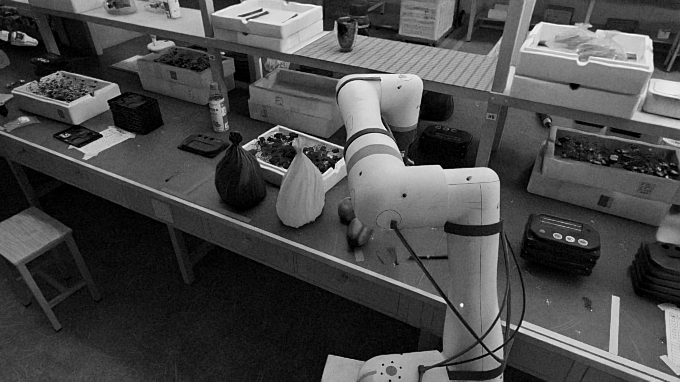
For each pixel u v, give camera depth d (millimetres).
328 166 1653
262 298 2174
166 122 2036
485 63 1639
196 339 1988
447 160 1777
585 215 1502
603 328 1139
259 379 1834
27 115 2092
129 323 2056
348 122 1071
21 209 2729
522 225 1461
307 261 1401
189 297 2179
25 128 1990
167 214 1636
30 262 2369
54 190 2886
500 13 5200
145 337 1996
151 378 1838
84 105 2019
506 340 951
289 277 2283
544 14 5056
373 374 909
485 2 5497
